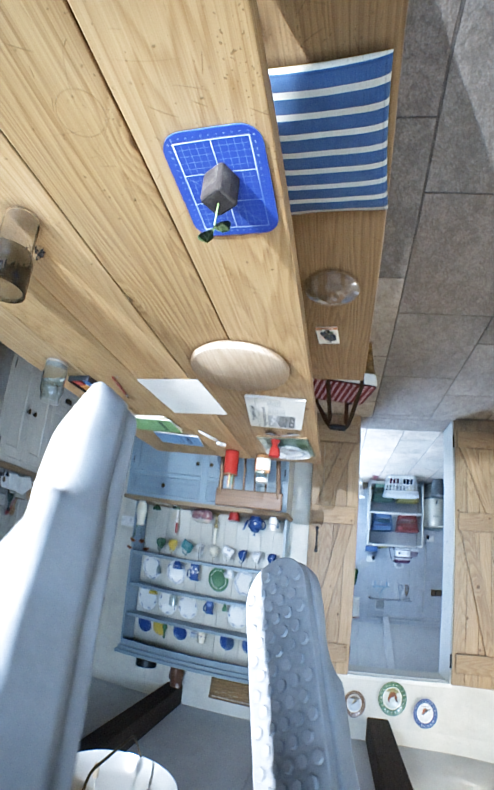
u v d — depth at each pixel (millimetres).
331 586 3435
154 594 3682
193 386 1261
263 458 1964
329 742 81
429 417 3633
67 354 1163
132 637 3775
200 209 584
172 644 3685
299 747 84
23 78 410
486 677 2918
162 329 951
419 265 1823
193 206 580
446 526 3613
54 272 778
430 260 1776
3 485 3128
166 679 3620
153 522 4065
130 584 3724
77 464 68
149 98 428
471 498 3346
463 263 1745
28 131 477
